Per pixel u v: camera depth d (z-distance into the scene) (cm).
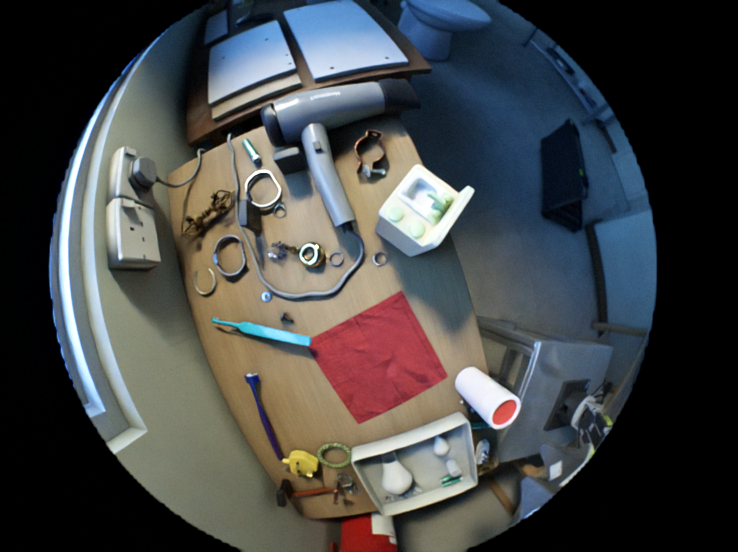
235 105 43.7
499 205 119.2
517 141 120.7
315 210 38.3
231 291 37.9
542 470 43.3
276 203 38.4
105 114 18.9
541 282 117.7
